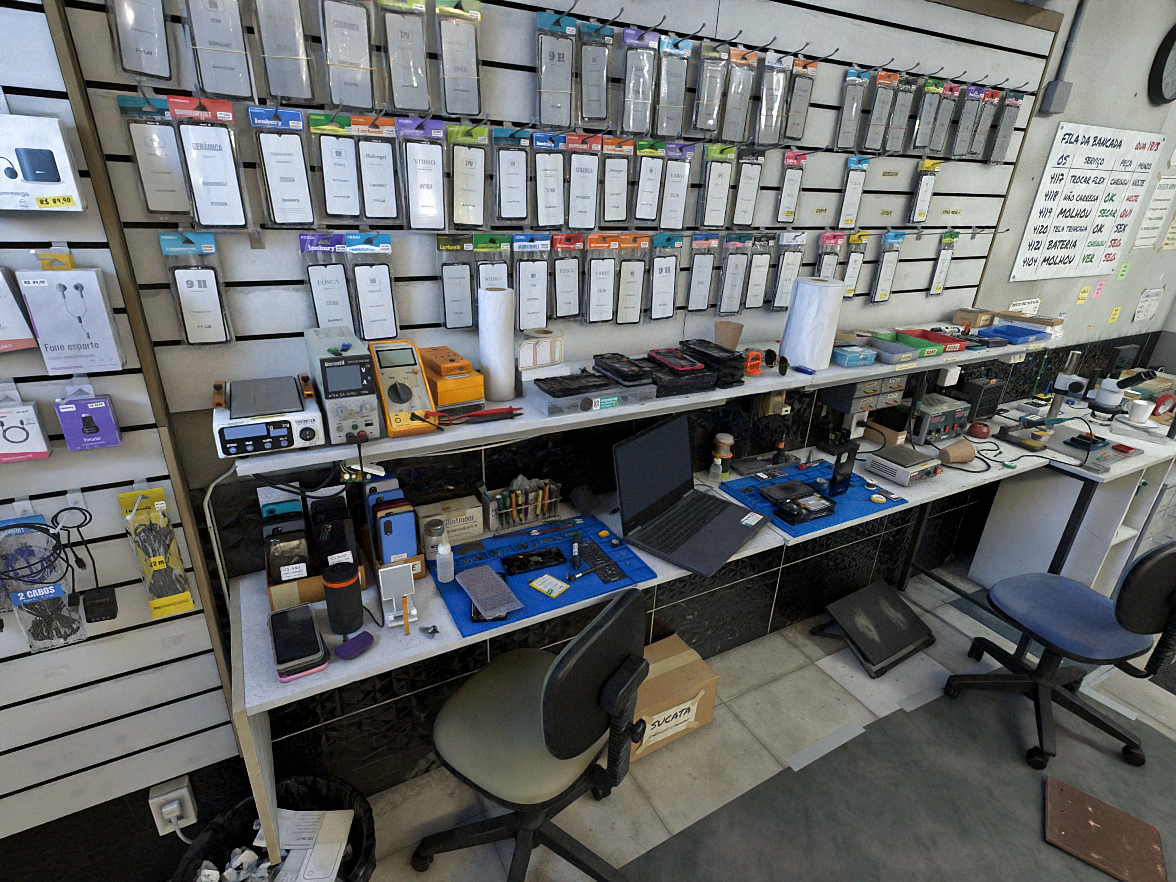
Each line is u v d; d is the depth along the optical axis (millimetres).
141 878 1552
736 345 1680
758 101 1566
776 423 2073
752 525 1645
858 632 2420
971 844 1774
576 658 1157
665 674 2034
